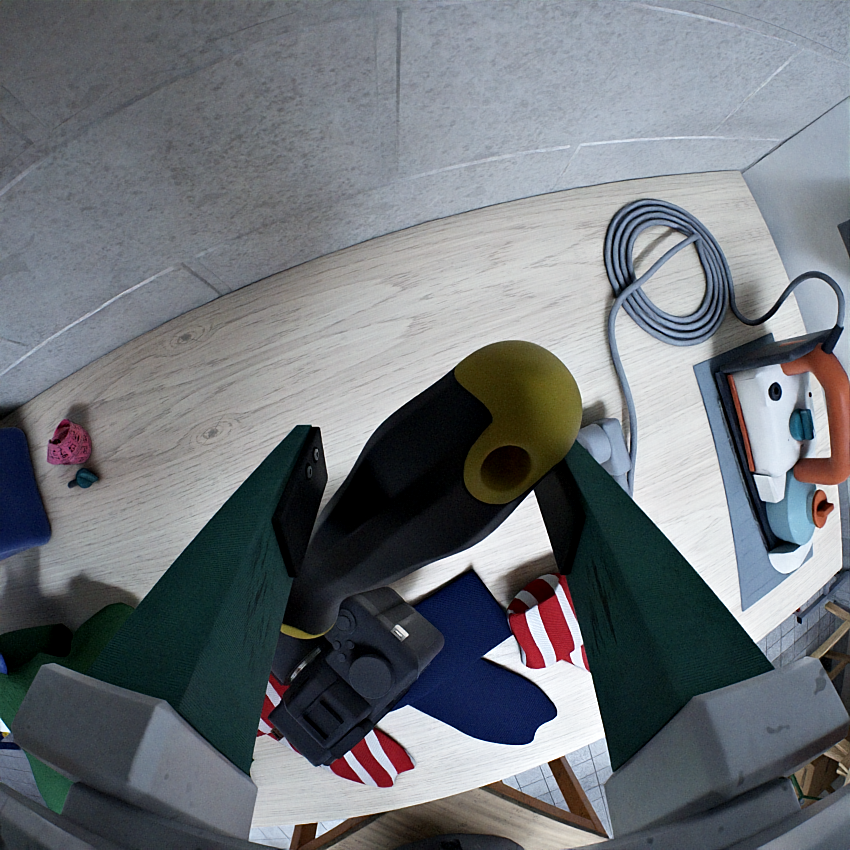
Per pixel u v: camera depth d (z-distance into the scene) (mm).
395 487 73
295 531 75
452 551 79
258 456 372
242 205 251
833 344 265
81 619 354
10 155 105
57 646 342
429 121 233
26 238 161
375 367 379
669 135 312
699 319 398
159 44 103
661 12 146
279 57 141
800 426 330
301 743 241
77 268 217
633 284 376
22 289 197
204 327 369
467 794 417
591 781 1309
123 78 110
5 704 237
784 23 133
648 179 401
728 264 407
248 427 371
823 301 386
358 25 137
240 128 179
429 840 405
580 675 389
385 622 261
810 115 264
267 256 339
